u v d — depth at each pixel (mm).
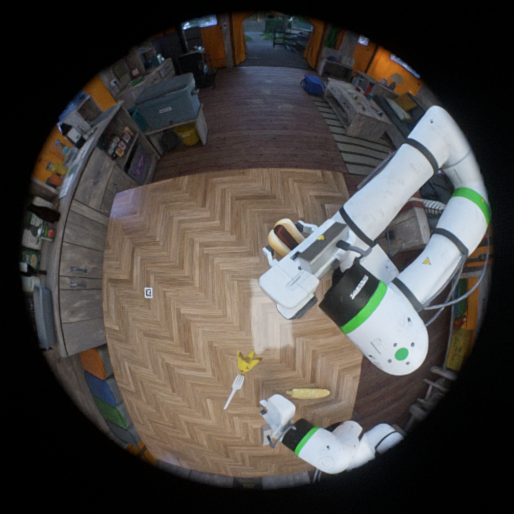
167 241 594
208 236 597
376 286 171
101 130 568
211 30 1068
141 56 751
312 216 613
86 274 608
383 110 1457
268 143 1536
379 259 325
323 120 1660
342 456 113
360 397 1004
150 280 563
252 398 471
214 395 472
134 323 525
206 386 480
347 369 489
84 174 543
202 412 448
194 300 551
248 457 374
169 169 1482
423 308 175
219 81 1942
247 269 574
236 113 1666
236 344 521
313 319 538
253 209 617
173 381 479
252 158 1490
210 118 1653
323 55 1621
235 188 636
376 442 204
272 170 654
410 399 894
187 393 469
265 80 1927
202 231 601
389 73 1199
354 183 1448
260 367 502
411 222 792
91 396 493
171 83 755
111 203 838
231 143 1538
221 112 1679
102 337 628
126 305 539
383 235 1128
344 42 1107
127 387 450
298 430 224
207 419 439
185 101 918
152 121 1017
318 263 186
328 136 1587
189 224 607
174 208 622
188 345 516
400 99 1188
